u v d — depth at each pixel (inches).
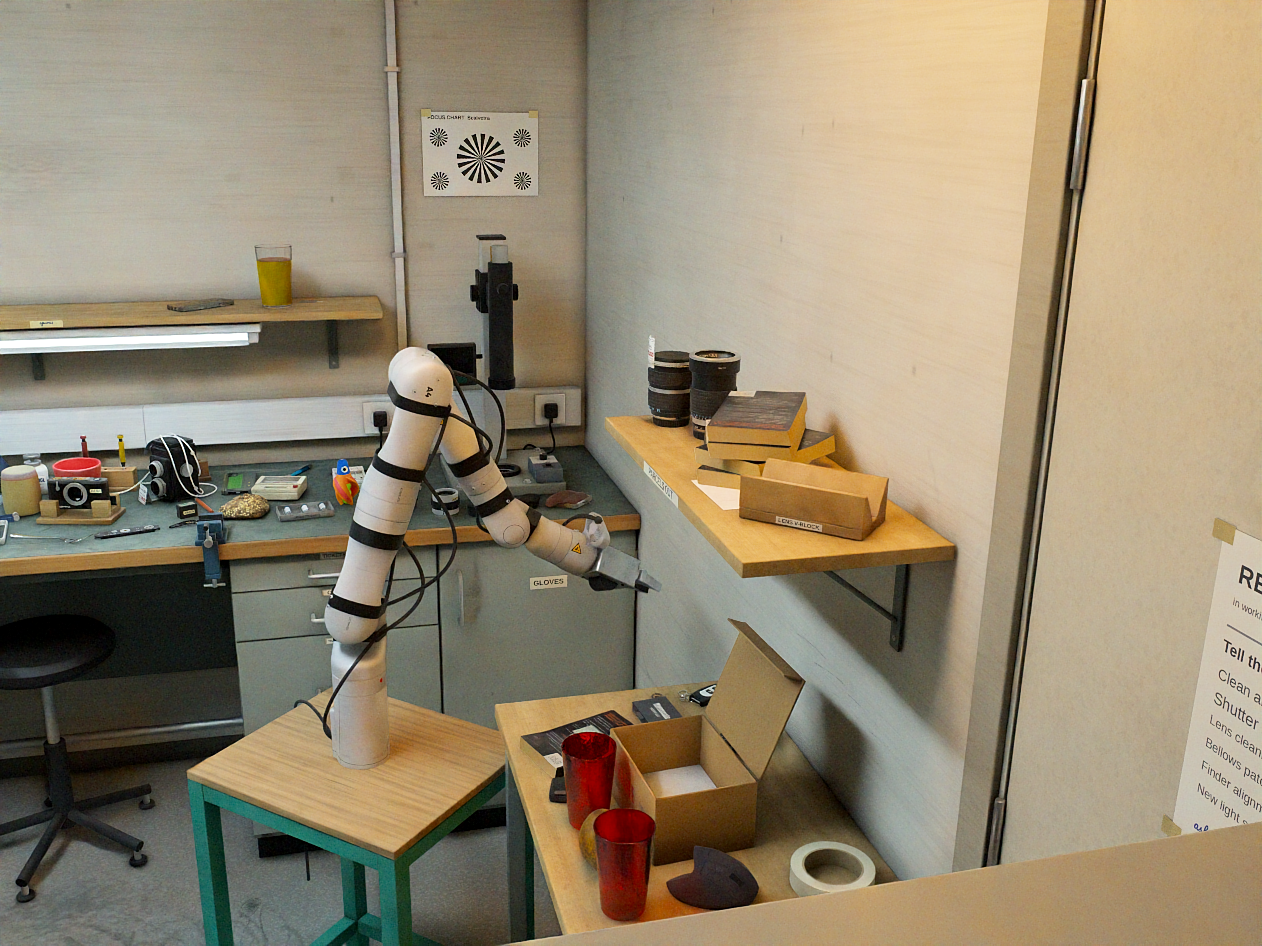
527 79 120.25
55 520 105.58
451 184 121.19
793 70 70.22
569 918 59.27
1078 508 46.01
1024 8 47.41
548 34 119.50
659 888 61.67
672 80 93.38
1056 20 44.61
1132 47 41.35
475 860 115.22
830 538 55.55
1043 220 46.23
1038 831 49.97
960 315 53.64
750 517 57.73
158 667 125.73
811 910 9.67
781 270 73.94
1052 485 47.58
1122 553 43.59
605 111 114.82
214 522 101.11
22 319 106.50
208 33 111.65
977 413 52.75
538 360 129.05
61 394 117.60
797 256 71.36
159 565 102.65
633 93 104.67
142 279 116.45
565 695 115.12
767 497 57.00
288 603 105.37
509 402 127.67
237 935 104.14
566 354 129.65
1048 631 48.44
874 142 60.75
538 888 111.26
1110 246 43.20
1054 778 48.62
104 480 106.08
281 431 122.37
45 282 114.28
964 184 52.63
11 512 107.36
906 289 58.42
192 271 117.42
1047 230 46.01
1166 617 41.46
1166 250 40.34
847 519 55.24
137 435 118.82
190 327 110.48
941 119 54.19
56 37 108.52
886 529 56.86
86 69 109.91
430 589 108.41
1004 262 49.95
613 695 81.81
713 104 84.35
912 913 9.65
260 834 111.99
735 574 85.86
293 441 124.83
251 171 116.14
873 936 9.37
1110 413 43.78
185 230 116.16
